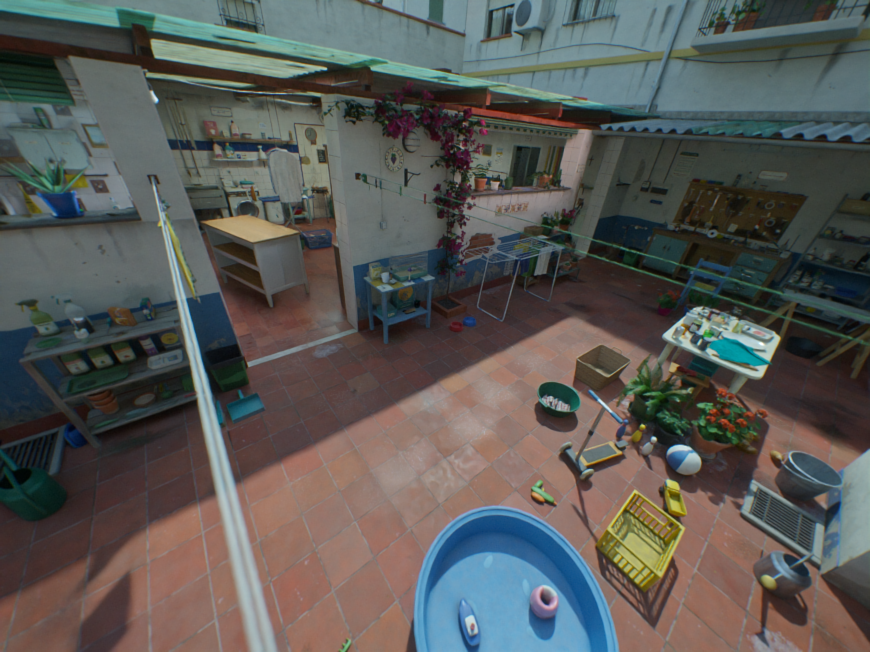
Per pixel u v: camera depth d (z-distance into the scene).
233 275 4.329
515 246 4.227
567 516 2.072
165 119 5.703
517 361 3.485
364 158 2.891
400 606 1.621
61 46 1.703
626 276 6.055
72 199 1.969
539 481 2.242
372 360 3.321
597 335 4.086
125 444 2.292
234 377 2.769
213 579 1.661
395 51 7.714
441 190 3.609
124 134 1.912
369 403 2.799
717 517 2.138
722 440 2.407
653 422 2.844
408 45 7.839
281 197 5.360
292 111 6.841
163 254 2.288
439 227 3.843
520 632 1.563
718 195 5.559
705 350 2.629
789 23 4.560
